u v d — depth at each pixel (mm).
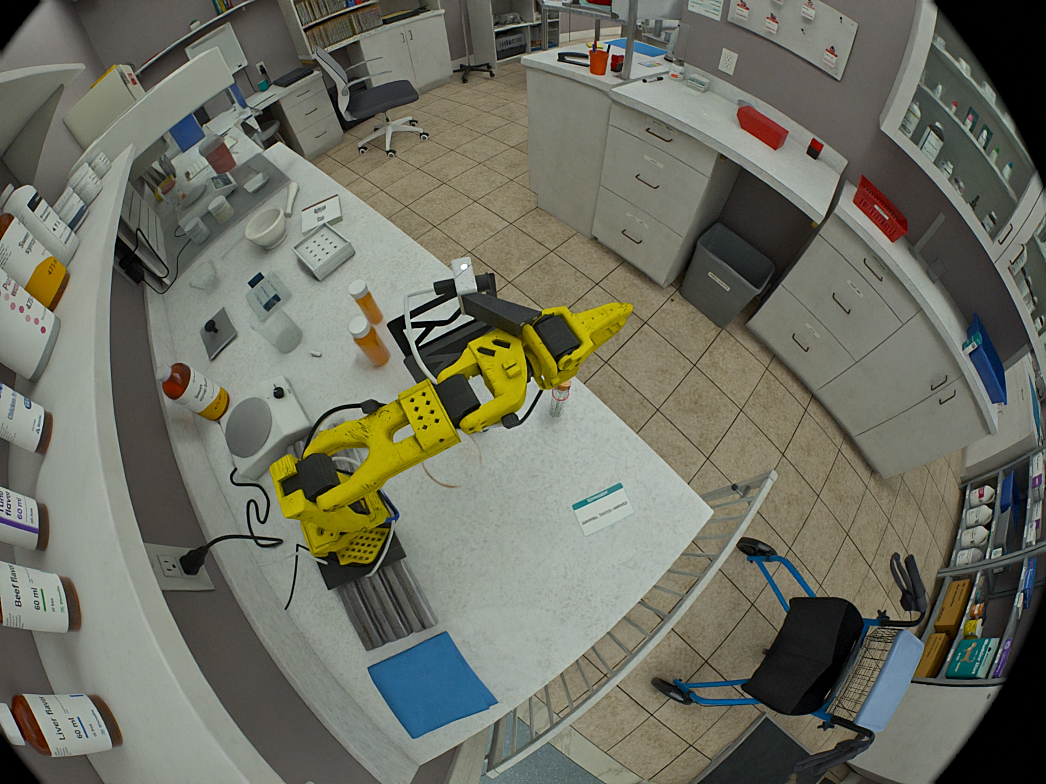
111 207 262
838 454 1290
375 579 467
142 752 56
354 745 322
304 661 409
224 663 291
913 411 815
